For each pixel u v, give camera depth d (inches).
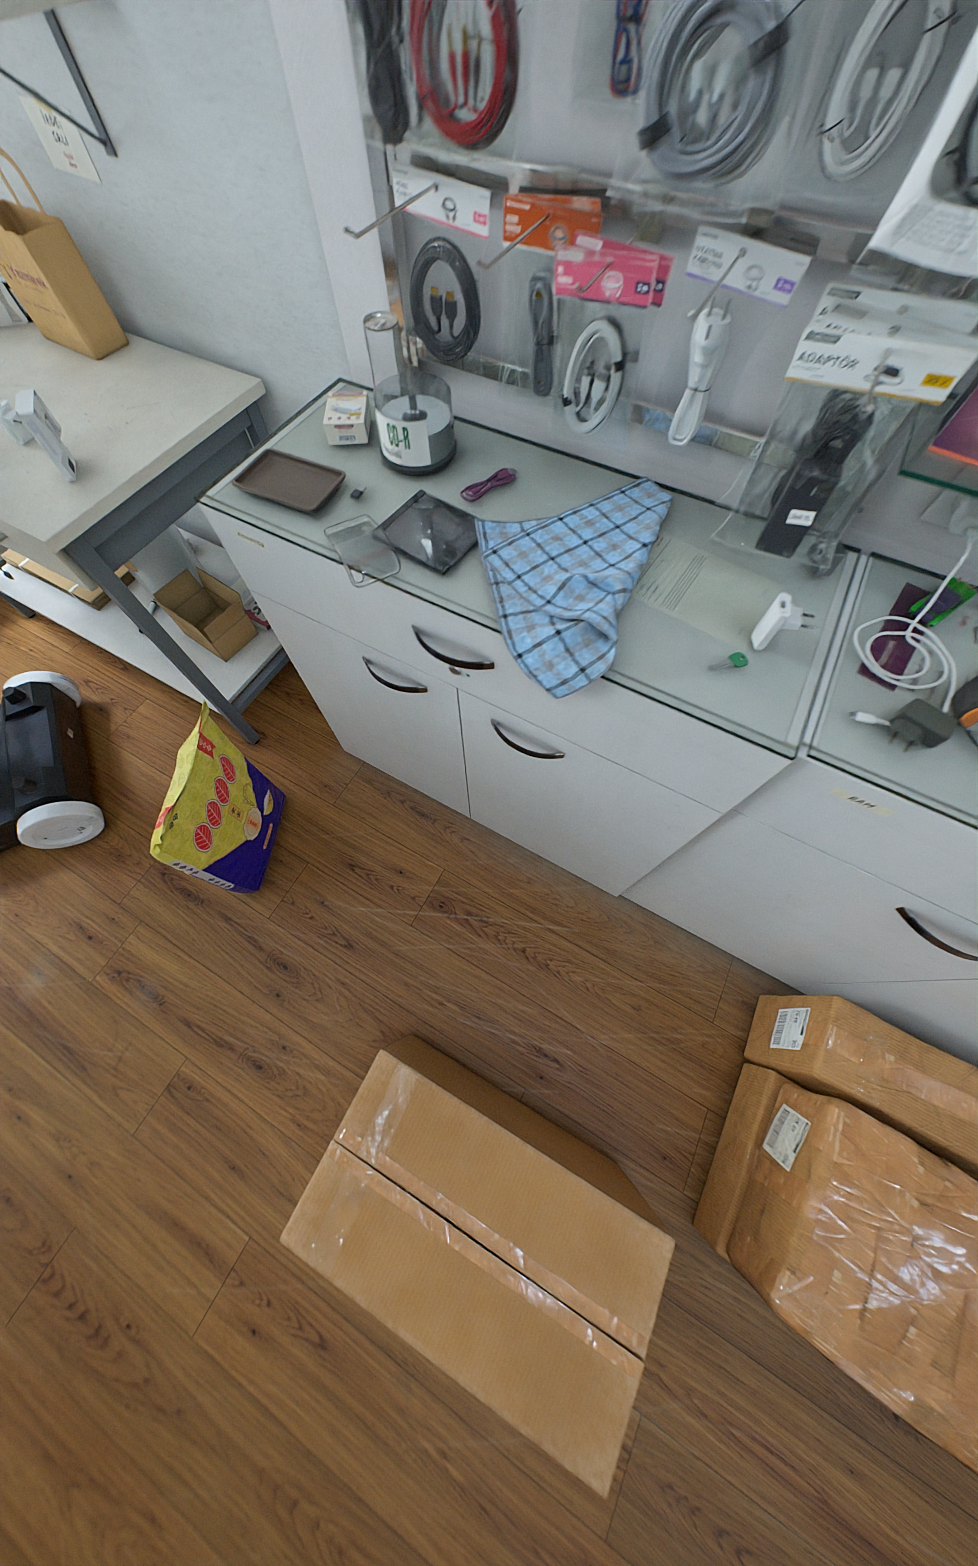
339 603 34.03
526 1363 30.17
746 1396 40.71
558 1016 53.08
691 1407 40.47
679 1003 53.52
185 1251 45.00
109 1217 46.10
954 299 20.65
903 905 29.90
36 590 69.99
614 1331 30.76
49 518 36.57
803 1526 37.71
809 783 25.32
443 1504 38.35
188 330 45.08
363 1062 51.38
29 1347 42.37
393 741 52.33
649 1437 39.78
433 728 43.74
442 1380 41.28
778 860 33.05
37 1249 45.16
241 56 27.41
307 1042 52.23
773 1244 35.31
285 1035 52.53
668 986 54.26
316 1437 39.95
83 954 56.30
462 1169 34.42
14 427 39.63
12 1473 39.26
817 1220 34.21
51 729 60.95
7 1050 52.17
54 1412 40.69
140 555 60.55
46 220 40.93
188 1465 39.36
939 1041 44.30
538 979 54.70
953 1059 39.79
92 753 67.69
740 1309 42.99
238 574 70.99
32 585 70.43
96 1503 38.54
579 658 25.90
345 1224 33.14
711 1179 45.97
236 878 53.64
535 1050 51.71
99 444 40.48
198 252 38.31
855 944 37.27
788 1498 38.32
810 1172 35.97
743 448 28.96
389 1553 37.33
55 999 54.27
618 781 34.42
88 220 41.00
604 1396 29.53
